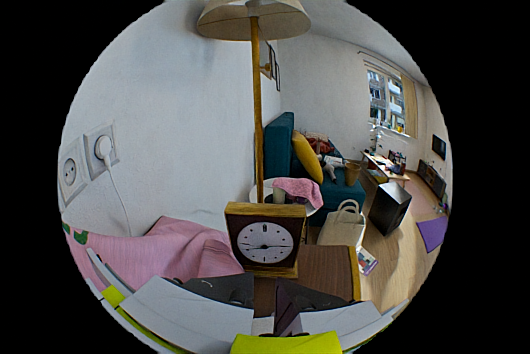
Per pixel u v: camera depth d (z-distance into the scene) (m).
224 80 0.555
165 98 0.287
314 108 2.505
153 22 0.106
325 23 1.134
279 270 0.196
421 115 1.476
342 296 0.140
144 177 0.268
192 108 0.402
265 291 0.172
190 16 0.204
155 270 0.145
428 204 1.122
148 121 0.255
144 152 0.261
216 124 0.559
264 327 0.083
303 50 1.998
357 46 1.515
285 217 0.149
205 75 0.420
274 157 1.085
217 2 0.134
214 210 0.607
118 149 0.187
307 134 2.339
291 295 0.065
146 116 0.246
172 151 0.352
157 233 0.231
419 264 0.460
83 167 0.105
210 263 0.181
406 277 0.475
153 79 0.227
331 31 1.368
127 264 0.102
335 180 1.191
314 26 1.373
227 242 0.252
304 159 1.117
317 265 0.203
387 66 1.422
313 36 1.754
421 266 0.410
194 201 0.469
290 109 2.632
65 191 0.053
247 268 0.202
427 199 1.244
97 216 0.138
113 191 0.185
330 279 0.174
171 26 0.174
